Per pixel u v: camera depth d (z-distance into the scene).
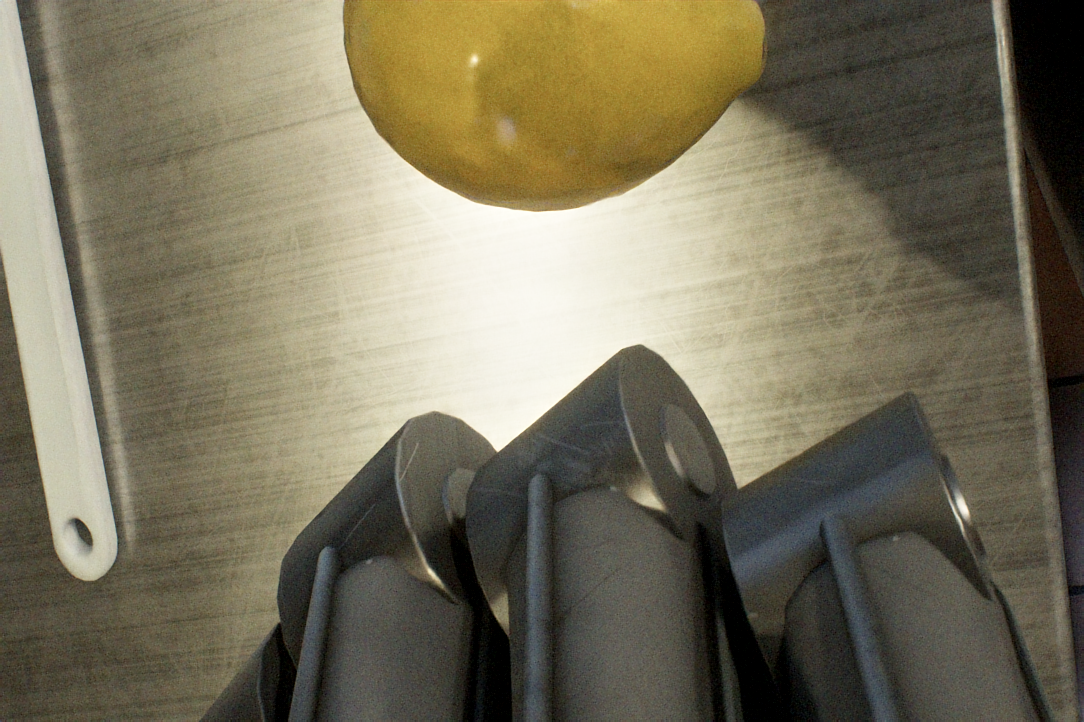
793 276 0.284
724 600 0.102
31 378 0.337
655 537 0.102
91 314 0.337
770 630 0.094
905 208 0.274
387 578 0.114
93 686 0.369
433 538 0.116
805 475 0.097
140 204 0.325
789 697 0.095
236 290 0.323
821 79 0.272
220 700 0.135
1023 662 0.088
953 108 0.266
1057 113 0.506
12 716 0.381
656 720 0.091
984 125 0.266
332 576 0.117
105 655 0.365
